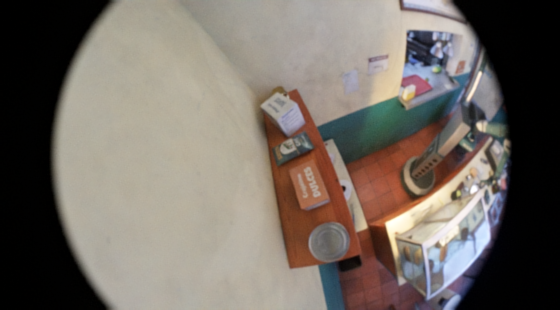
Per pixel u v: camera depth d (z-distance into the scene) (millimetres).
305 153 556
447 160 1100
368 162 1804
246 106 589
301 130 617
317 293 475
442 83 674
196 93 286
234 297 154
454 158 1018
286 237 434
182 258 126
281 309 224
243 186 355
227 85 472
